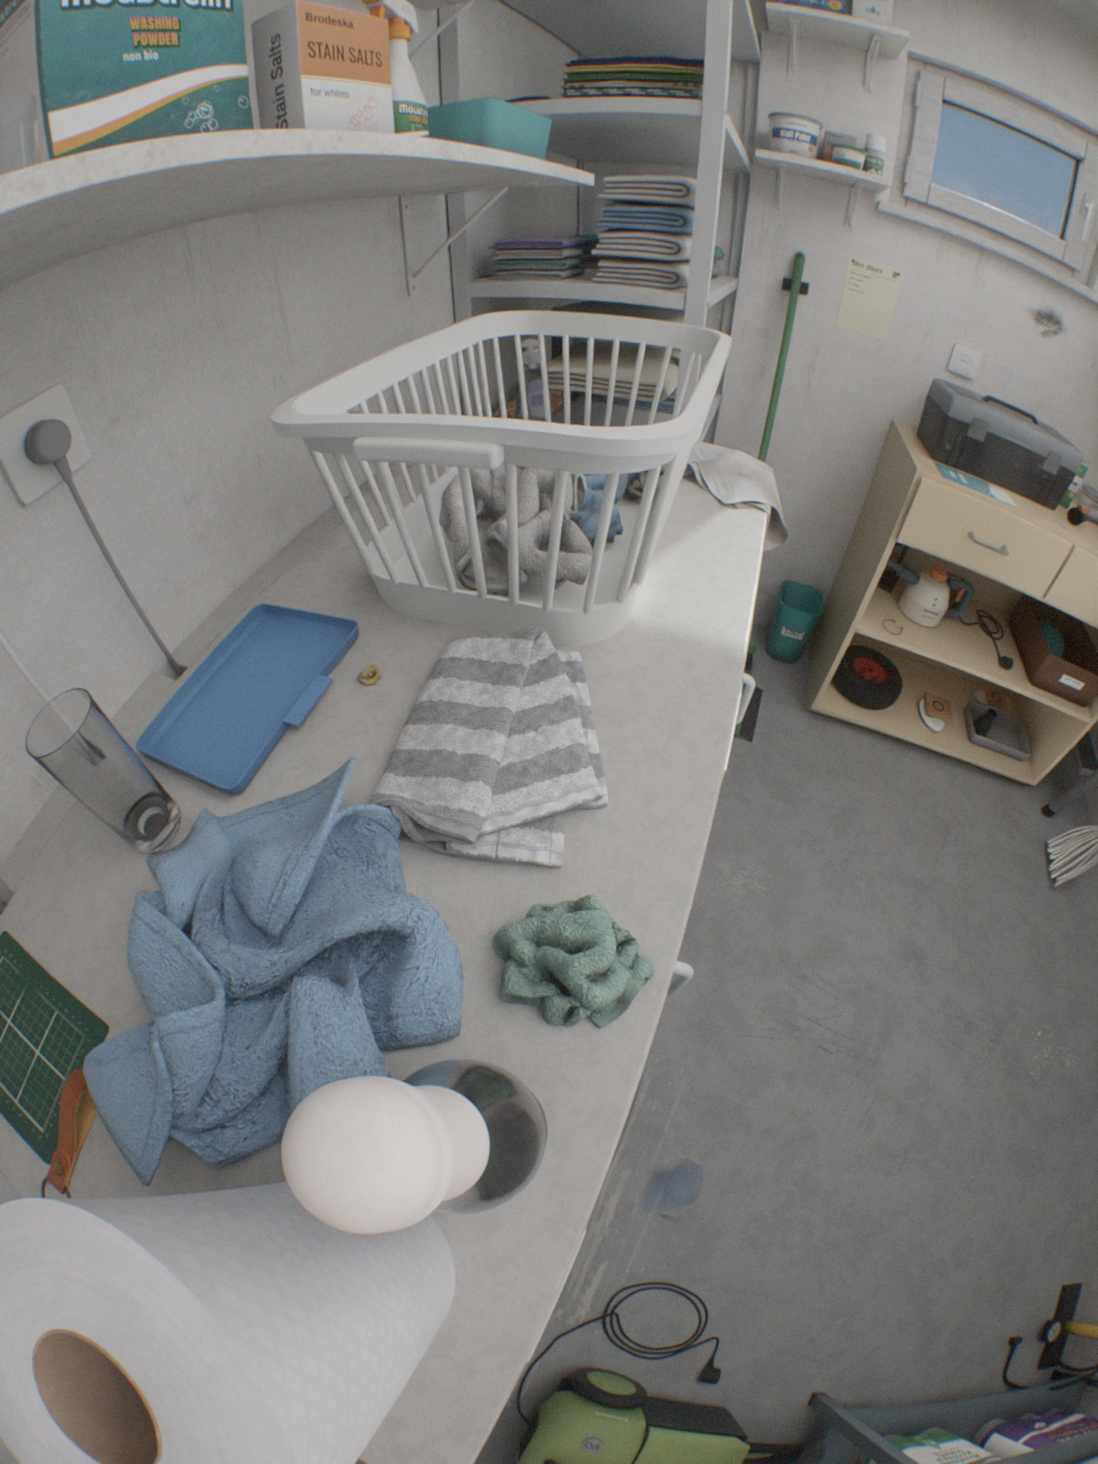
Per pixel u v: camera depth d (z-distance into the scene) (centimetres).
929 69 40.0
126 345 33.3
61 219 12.3
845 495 143.9
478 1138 13.0
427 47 36.4
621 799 42.4
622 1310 74.4
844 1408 47.8
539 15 42.6
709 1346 67.7
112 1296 6.3
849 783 151.4
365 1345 10.3
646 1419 49.8
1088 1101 85.9
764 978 118.2
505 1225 24.6
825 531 156.0
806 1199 86.4
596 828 40.9
